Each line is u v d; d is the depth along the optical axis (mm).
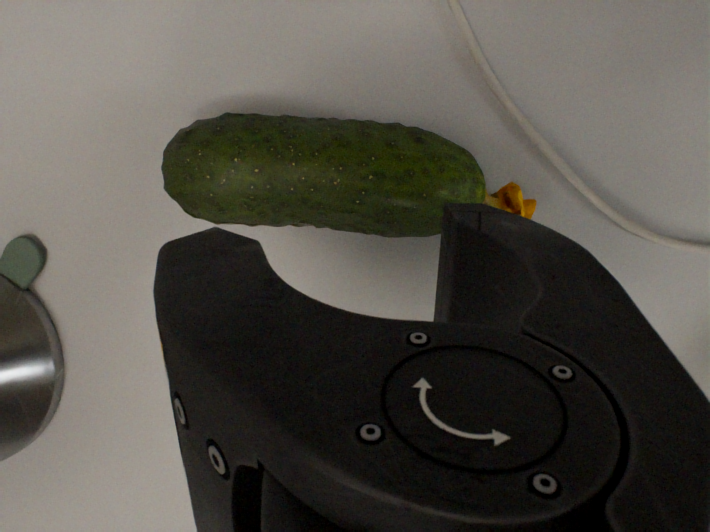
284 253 302
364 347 104
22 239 314
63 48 306
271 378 97
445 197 248
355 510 82
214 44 295
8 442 317
